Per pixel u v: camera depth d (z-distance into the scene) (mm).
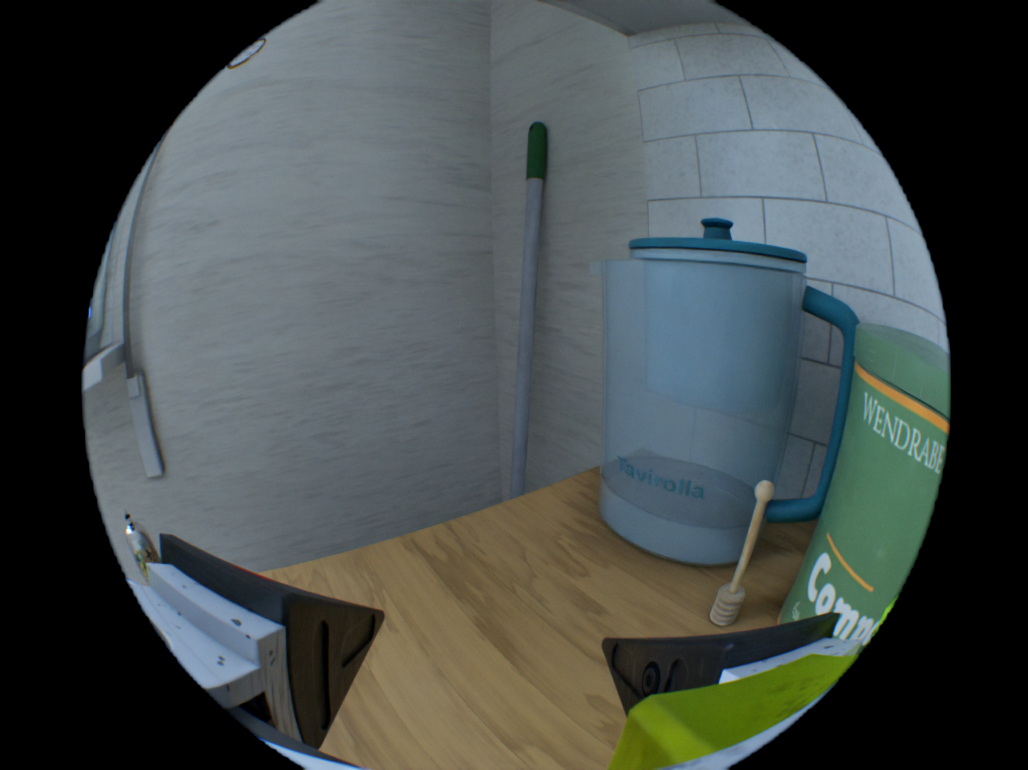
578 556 326
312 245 561
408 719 170
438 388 739
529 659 223
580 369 610
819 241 285
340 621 59
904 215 173
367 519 709
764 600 241
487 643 237
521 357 631
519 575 306
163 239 402
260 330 544
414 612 263
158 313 429
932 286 162
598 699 186
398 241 638
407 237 645
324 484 651
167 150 329
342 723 155
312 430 624
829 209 264
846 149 213
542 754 148
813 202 277
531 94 565
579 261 569
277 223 519
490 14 585
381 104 551
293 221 533
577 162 528
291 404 596
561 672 211
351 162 558
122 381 397
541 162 563
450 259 697
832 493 179
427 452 753
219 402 523
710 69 307
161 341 442
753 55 245
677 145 385
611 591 282
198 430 506
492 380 799
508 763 142
